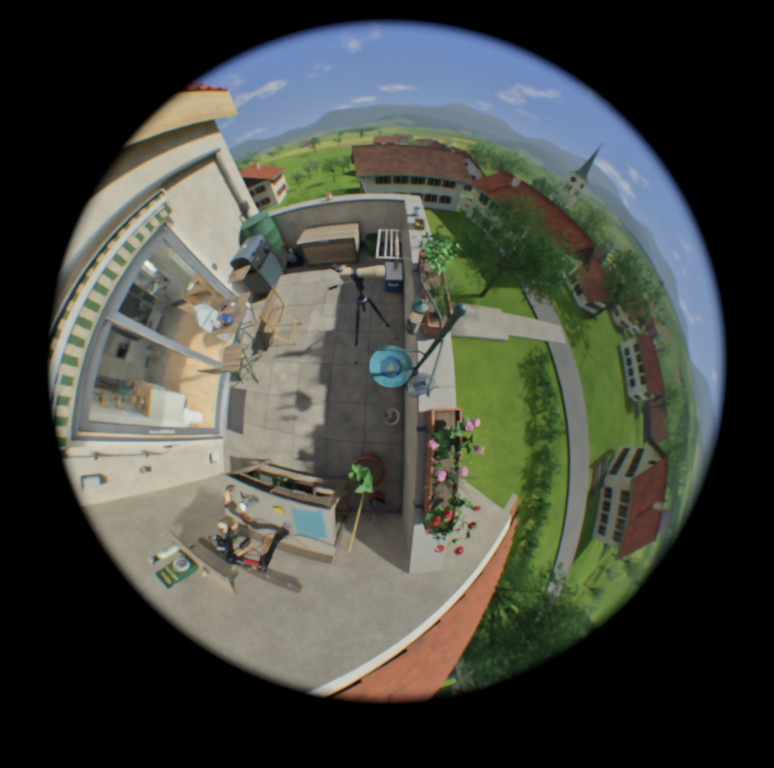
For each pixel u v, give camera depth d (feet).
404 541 3.471
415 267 4.522
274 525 2.671
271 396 6.550
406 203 6.005
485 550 2.422
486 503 5.062
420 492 2.846
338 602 1.103
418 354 3.721
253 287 7.177
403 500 4.975
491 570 2.444
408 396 5.600
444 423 2.853
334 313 7.808
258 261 5.991
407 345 6.316
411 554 2.306
